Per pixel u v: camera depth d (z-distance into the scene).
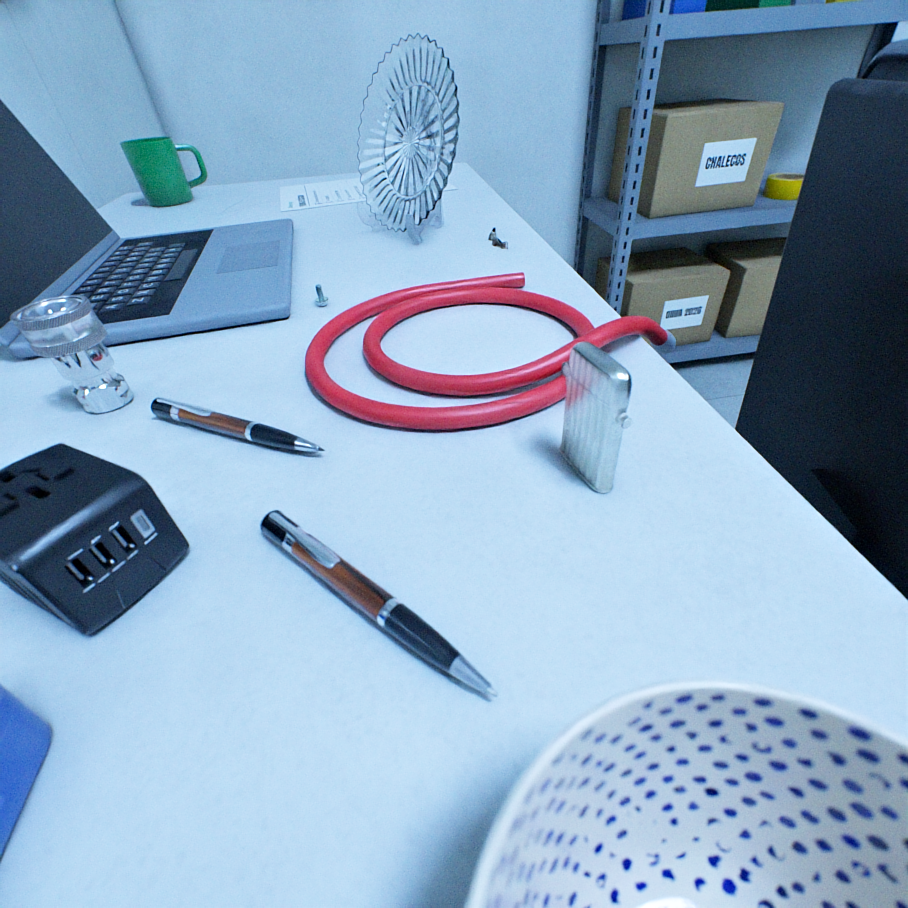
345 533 0.235
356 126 1.366
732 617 0.189
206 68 1.241
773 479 0.247
